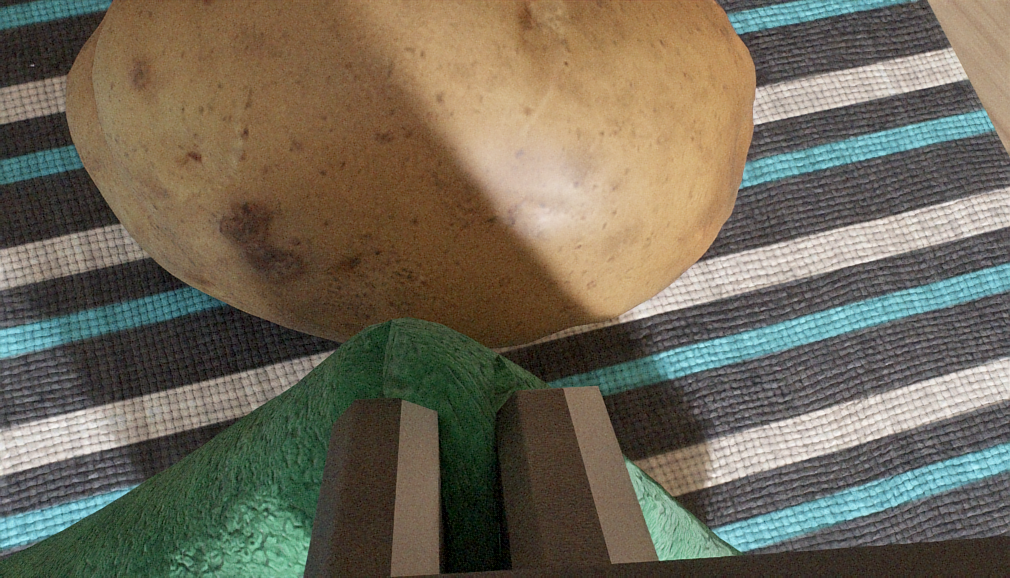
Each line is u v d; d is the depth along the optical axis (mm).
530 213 240
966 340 314
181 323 293
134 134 248
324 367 149
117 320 292
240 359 291
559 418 128
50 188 302
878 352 310
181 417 285
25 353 286
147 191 254
